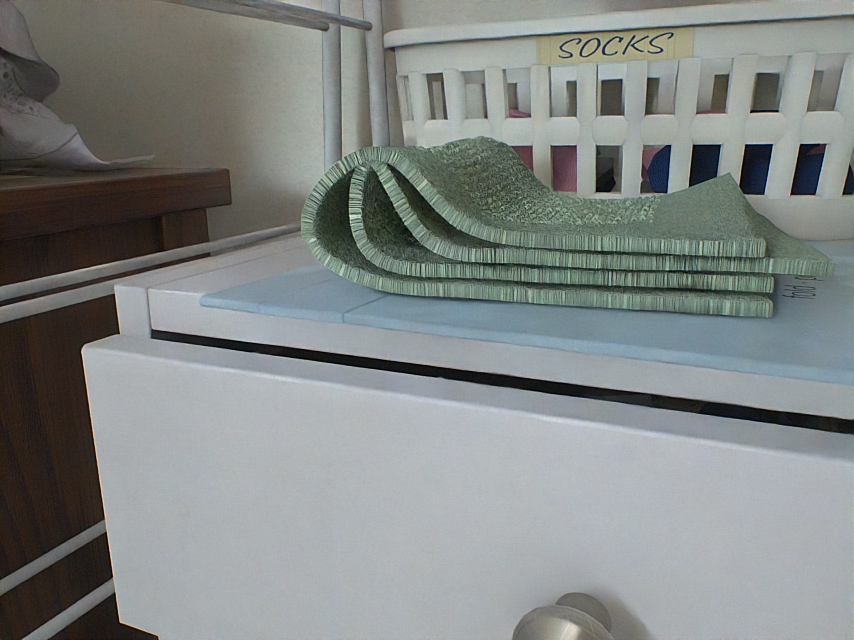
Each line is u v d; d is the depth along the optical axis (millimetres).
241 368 264
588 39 392
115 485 306
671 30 375
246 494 275
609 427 209
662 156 408
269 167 720
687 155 391
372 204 266
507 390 237
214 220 764
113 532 314
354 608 266
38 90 604
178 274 329
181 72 738
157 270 410
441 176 265
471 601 243
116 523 312
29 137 531
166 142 767
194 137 750
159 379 280
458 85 428
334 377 252
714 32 368
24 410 485
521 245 245
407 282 255
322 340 272
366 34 604
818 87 511
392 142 658
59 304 354
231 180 743
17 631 495
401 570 252
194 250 491
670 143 393
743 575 202
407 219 251
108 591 389
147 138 776
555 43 399
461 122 435
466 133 435
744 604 204
